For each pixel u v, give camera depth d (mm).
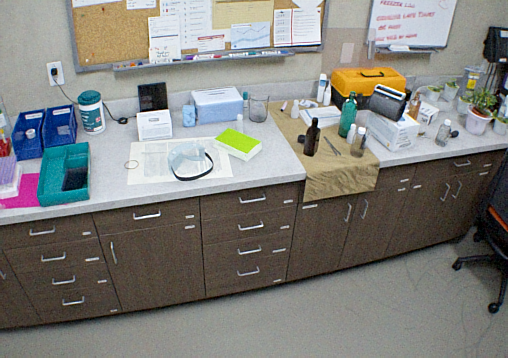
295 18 1897
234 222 1783
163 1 1658
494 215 2129
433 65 2343
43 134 1611
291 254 2049
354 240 2144
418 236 2338
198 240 1785
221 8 1759
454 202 2245
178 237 1737
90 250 1631
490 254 2319
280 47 1969
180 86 1959
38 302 1730
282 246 1986
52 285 1689
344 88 2024
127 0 1603
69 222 1508
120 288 1832
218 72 1975
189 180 1597
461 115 2195
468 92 2201
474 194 2270
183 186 1573
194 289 1995
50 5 1508
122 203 1504
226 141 1757
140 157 1700
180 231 1719
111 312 1925
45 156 1606
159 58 1797
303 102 2158
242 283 2079
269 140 1856
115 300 1876
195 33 1799
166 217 1647
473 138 2021
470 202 2309
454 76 2422
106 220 1560
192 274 1918
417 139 1959
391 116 1786
